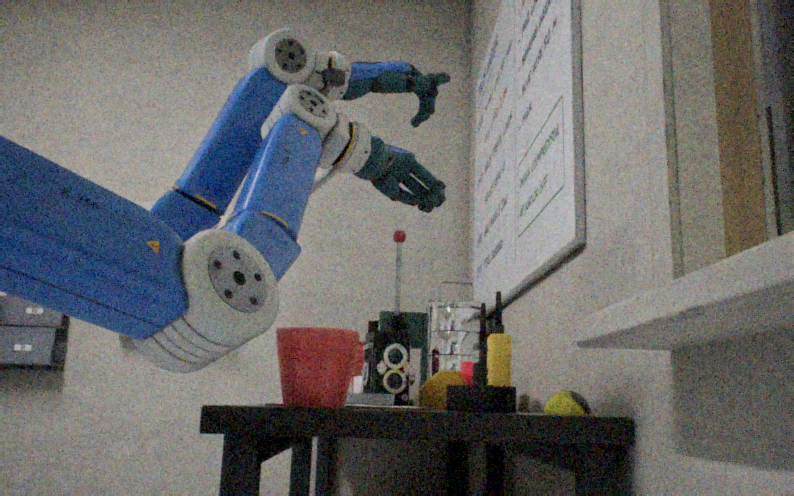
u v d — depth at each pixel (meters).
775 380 0.529
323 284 2.336
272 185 0.680
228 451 0.789
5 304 2.202
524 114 1.455
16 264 0.448
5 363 2.169
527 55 1.449
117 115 2.421
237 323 0.529
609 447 0.814
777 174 2.578
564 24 1.155
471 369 1.255
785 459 0.512
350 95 0.929
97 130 2.405
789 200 2.559
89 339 2.255
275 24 2.527
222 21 2.518
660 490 0.730
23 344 2.141
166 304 0.504
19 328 2.162
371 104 2.482
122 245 0.484
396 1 2.574
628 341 0.636
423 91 0.974
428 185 0.937
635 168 0.840
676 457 0.695
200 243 0.536
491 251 1.811
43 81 2.432
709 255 0.701
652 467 0.753
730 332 0.543
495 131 1.826
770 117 2.637
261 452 0.821
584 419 0.804
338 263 2.354
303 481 1.465
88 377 2.230
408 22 2.559
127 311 0.505
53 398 2.211
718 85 0.742
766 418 0.539
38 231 0.438
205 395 2.239
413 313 1.982
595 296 0.974
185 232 0.814
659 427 0.739
